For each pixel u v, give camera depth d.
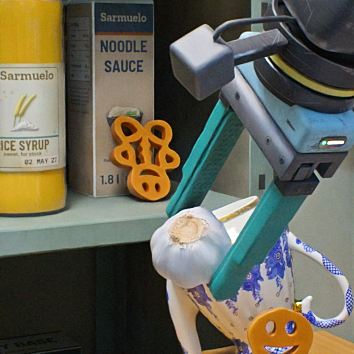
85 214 1.090
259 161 1.139
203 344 1.391
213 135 0.586
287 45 0.490
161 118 1.461
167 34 1.428
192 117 1.378
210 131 0.588
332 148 0.518
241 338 0.898
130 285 1.595
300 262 1.167
